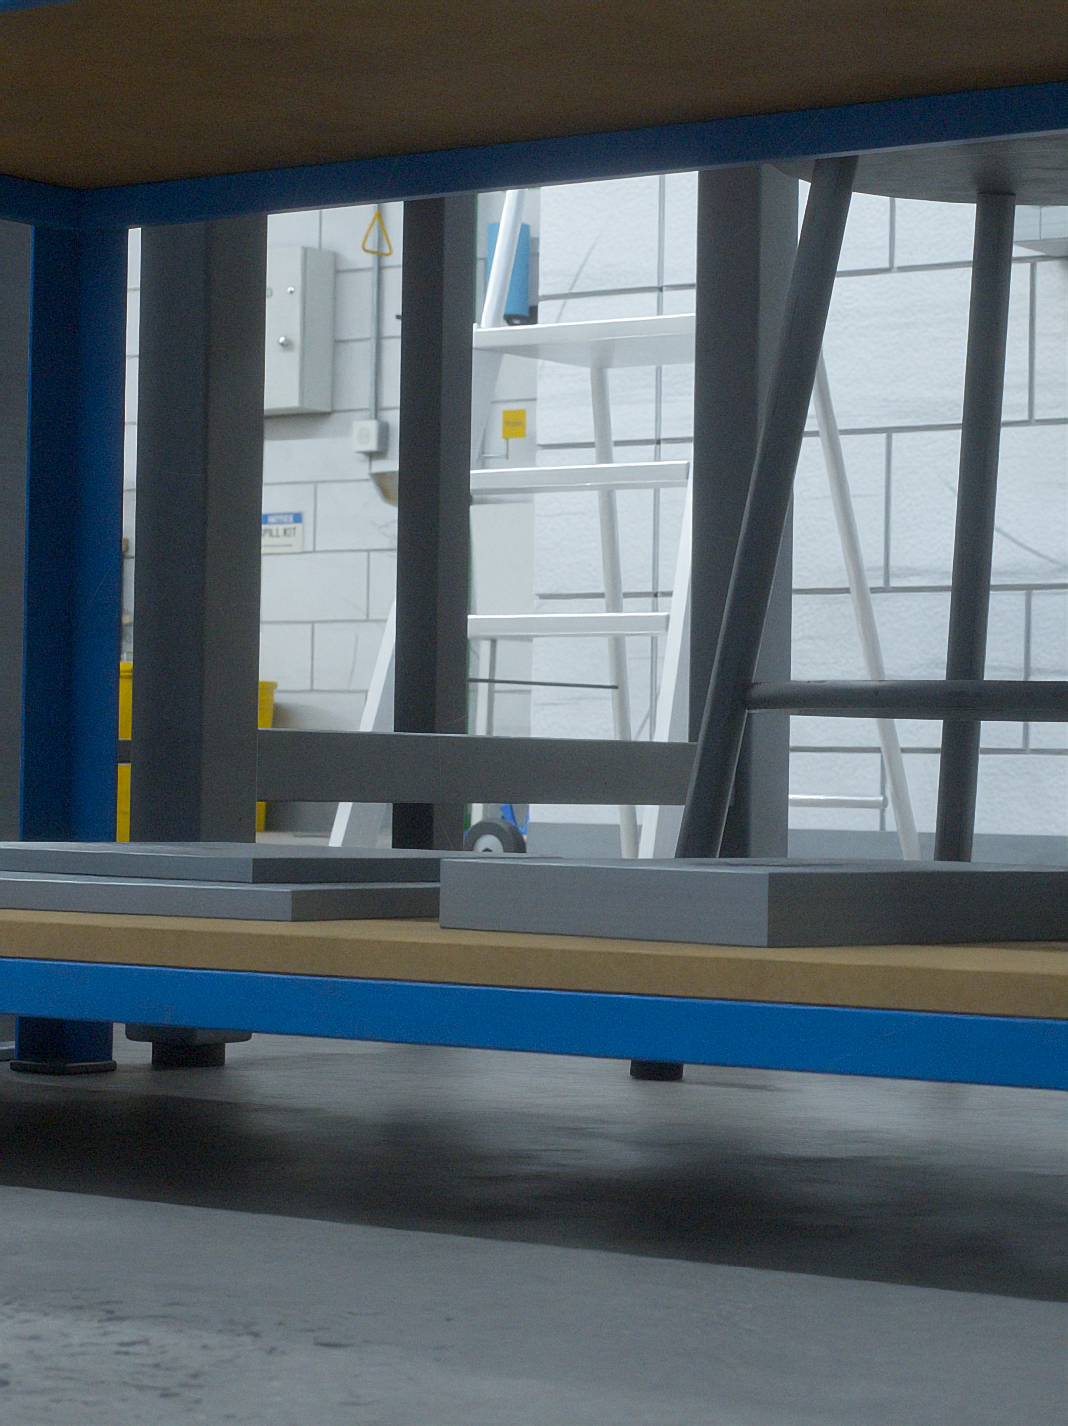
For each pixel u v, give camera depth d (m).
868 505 4.556
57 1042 1.893
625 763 2.236
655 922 1.230
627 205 4.785
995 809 4.439
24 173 1.838
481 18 1.445
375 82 1.582
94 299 1.896
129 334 10.863
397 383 10.255
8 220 1.857
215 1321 1.022
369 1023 1.221
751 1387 0.926
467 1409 0.886
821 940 1.211
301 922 1.338
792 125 1.629
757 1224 1.271
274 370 10.325
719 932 1.208
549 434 4.851
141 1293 1.075
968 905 1.264
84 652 1.894
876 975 1.105
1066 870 1.303
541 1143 1.542
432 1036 1.205
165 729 1.917
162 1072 1.877
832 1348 0.993
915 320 4.522
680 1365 0.959
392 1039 1.215
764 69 1.538
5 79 1.590
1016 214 4.293
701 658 2.355
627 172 1.682
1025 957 1.159
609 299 4.798
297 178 1.799
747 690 1.895
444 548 2.442
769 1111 1.713
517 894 1.279
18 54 1.534
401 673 2.452
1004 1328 1.035
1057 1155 1.530
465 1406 0.891
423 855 1.504
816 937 1.209
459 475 2.455
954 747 2.101
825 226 1.908
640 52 1.507
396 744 2.053
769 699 1.866
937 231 4.507
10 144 1.754
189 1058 1.916
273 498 10.515
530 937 1.243
